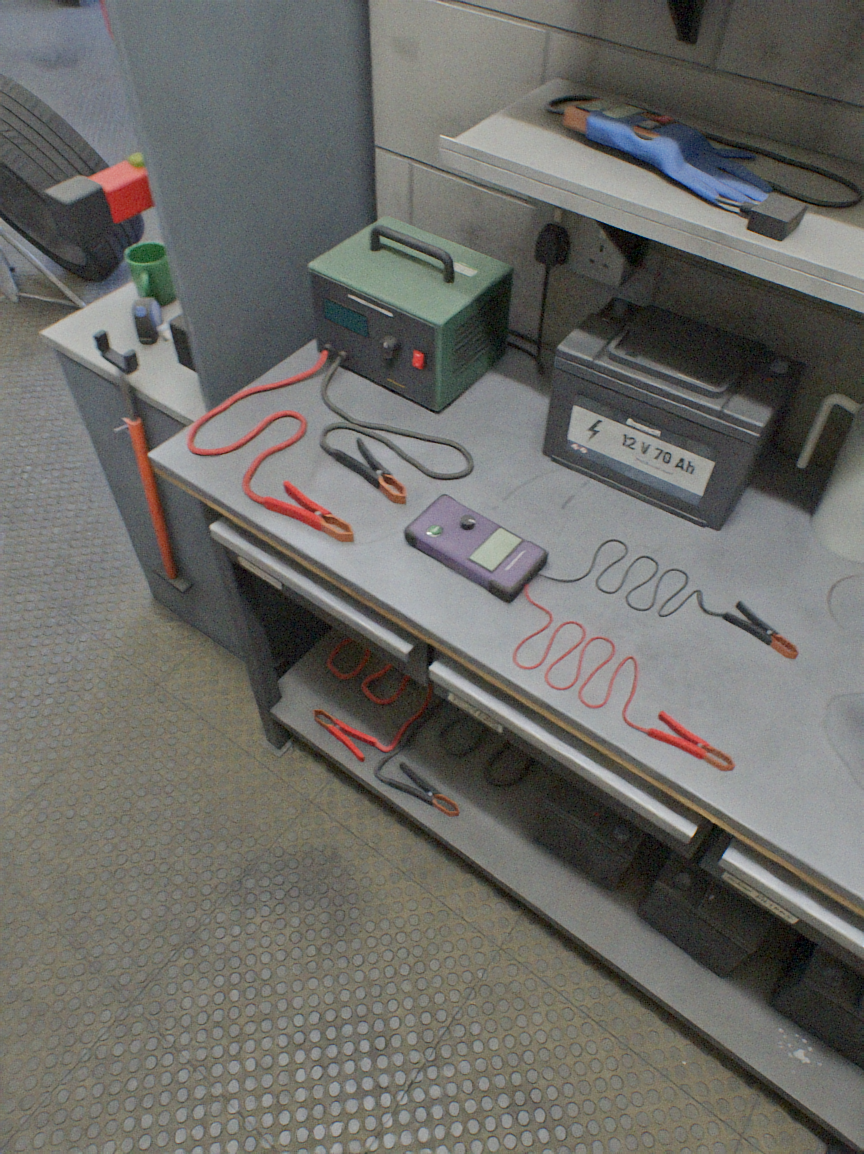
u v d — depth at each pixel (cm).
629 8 100.3
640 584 107.1
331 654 185.2
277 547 114.8
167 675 203.6
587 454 117.4
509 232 130.2
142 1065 151.3
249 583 147.3
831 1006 129.6
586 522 114.5
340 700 178.9
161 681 202.4
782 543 112.4
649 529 113.8
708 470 107.4
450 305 118.3
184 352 132.0
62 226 119.3
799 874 87.0
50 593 219.2
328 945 164.5
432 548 108.1
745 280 112.0
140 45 97.6
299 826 179.7
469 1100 148.5
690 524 114.5
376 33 123.1
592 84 108.4
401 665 120.6
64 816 180.6
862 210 88.6
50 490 243.2
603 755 101.6
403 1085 149.8
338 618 117.1
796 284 82.0
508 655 100.3
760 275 83.6
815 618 104.5
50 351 285.4
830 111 94.3
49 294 307.1
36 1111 146.9
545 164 94.7
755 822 87.4
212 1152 143.4
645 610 104.6
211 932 165.8
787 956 146.7
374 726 175.1
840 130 94.8
